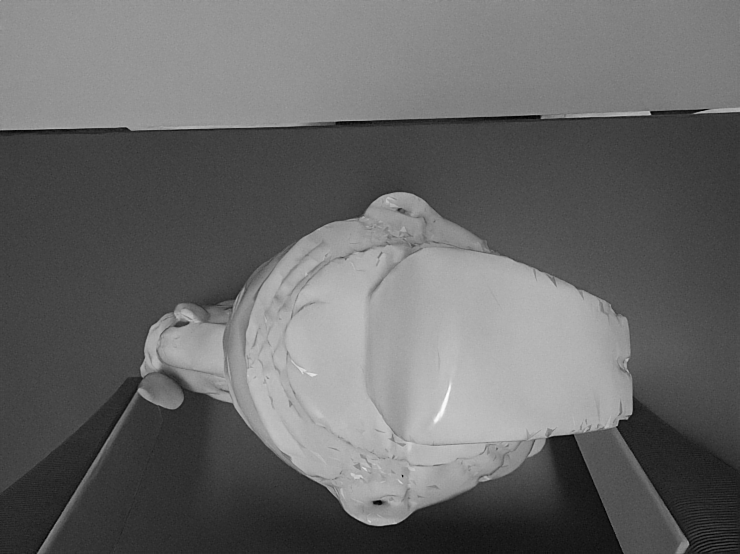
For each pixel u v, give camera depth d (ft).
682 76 0.404
